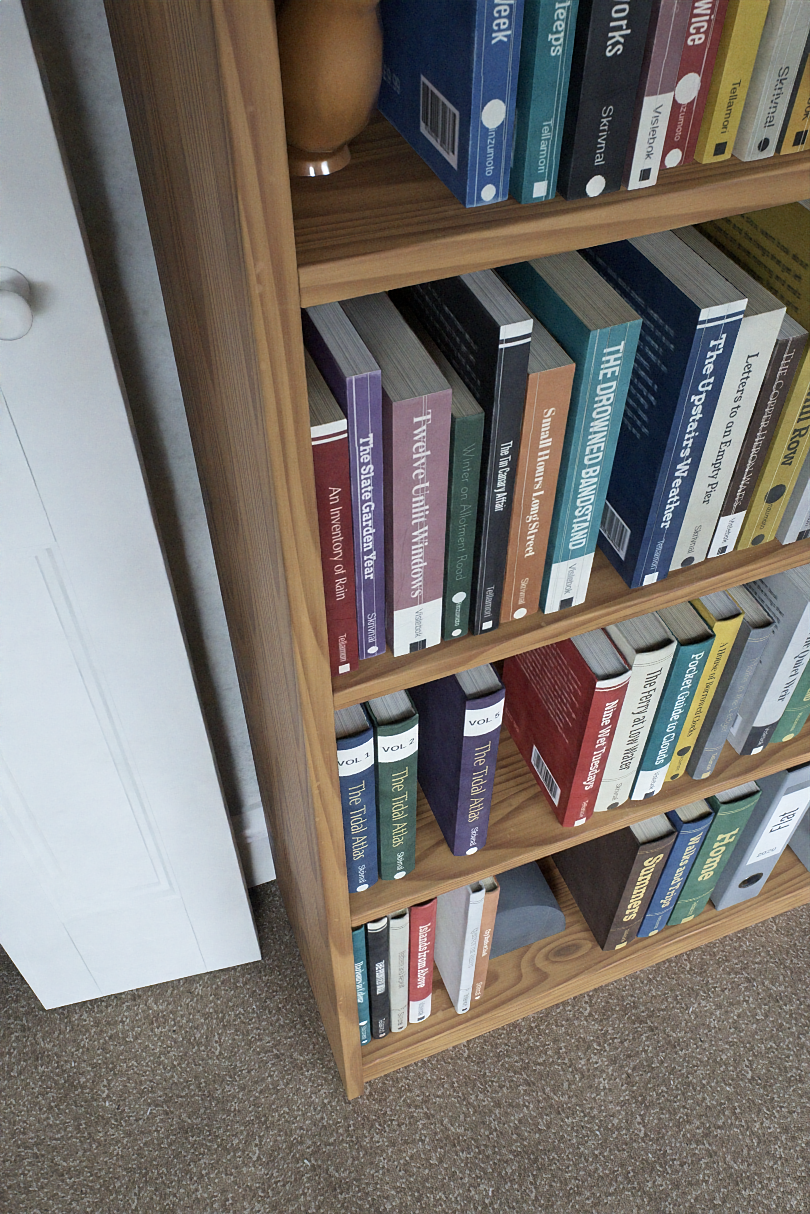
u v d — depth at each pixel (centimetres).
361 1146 118.0
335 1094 121.7
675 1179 115.9
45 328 60.7
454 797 84.6
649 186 46.2
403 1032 118.1
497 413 53.0
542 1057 124.5
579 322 52.2
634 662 77.6
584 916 126.9
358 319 55.2
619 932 120.8
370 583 60.1
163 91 47.4
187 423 84.1
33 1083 122.7
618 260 59.3
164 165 53.6
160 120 50.6
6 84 50.9
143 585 77.9
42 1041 125.9
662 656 77.8
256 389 46.0
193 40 37.9
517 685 93.7
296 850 94.4
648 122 43.9
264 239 39.7
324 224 44.1
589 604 68.3
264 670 77.0
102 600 78.1
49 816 99.8
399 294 61.6
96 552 74.4
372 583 60.2
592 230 45.7
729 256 63.7
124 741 91.8
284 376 44.6
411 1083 122.5
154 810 100.8
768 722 94.3
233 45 34.5
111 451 68.2
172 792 99.2
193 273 54.5
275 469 48.2
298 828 86.3
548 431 55.9
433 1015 119.4
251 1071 123.5
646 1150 117.8
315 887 86.4
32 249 57.1
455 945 109.5
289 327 42.9
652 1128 119.3
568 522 61.7
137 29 49.5
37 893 107.1
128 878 111.9
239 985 130.3
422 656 65.3
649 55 42.0
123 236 71.2
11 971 131.7
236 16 33.9
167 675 86.3
